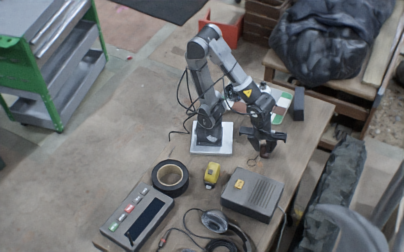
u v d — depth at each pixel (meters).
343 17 1.983
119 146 2.554
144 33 3.297
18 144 2.581
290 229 2.167
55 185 2.378
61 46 2.699
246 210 1.250
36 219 2.238
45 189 2.361
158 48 3.170
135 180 2.388
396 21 2.298
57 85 2.410
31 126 2.677
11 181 2.402
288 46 2.058
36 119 2.526
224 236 1.237
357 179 1.516
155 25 3.363
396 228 1.677
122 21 3.409
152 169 1.402
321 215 1.367
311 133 1.490
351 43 1.961
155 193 1.294
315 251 1.308
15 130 2.657
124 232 1.210
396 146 2.535
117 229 1.216
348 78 2.028
